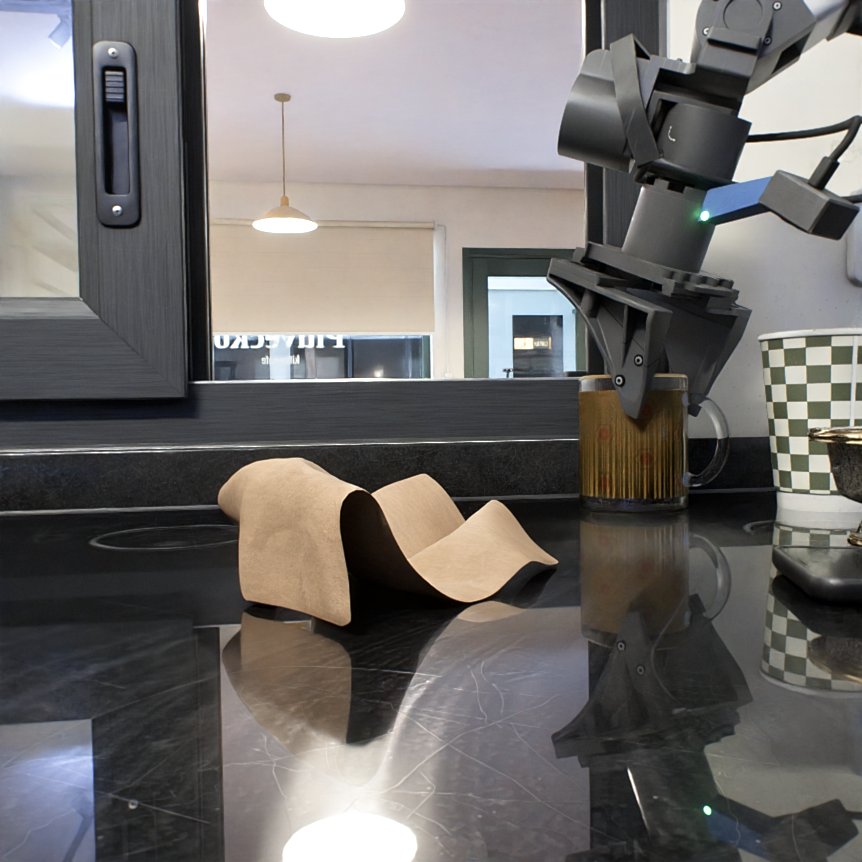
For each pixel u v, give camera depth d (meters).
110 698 0.232
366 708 0.221
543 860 0.146
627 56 0.567
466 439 0.717
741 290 0.742
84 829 0.160
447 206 7.343
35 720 0.216
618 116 0.569
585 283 0.589
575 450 0.702
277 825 0.160
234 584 0.378
